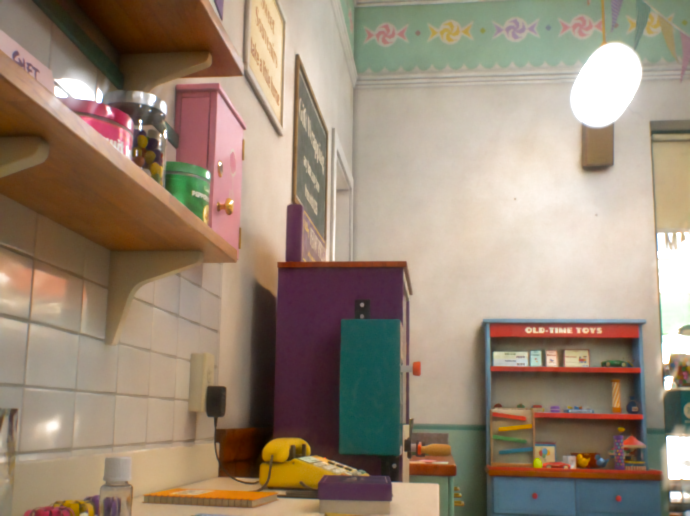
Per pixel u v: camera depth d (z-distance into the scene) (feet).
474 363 16.155
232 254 4.578
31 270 3.549
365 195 17.008
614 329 15.261
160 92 5.288
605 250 16.206
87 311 4.115
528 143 16.763
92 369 4.171
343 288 7.554
